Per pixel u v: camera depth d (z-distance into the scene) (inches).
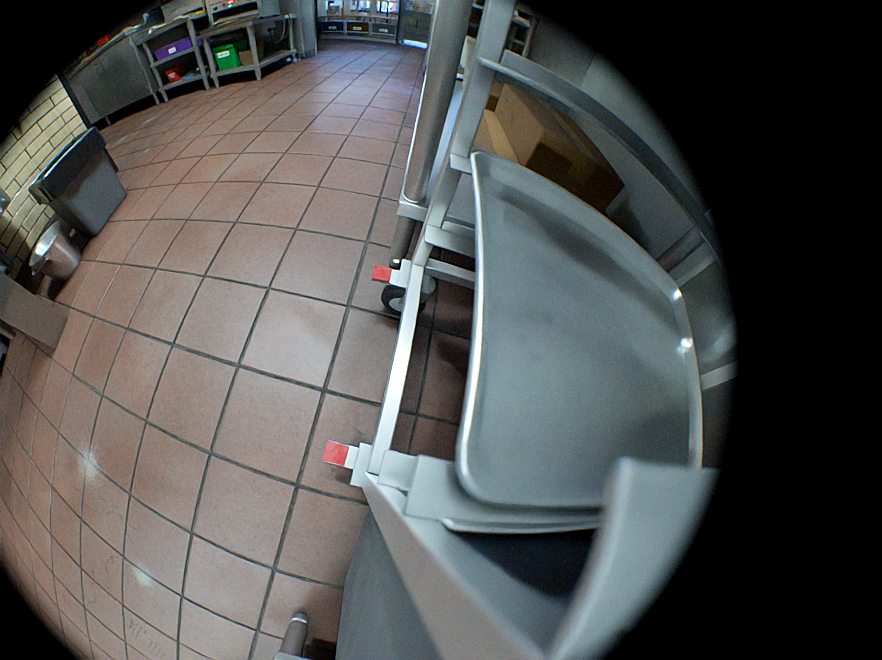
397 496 8.10
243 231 27.38
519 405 6.10
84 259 28.05
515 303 7.03
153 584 15.65
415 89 44.63
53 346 22.68
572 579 5.03
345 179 30.04
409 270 19.28
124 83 37.20
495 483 5.12
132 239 28.22
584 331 6.78
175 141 37.47
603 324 6.88
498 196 8.61
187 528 18.04
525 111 10.56
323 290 24.79
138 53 28.11
